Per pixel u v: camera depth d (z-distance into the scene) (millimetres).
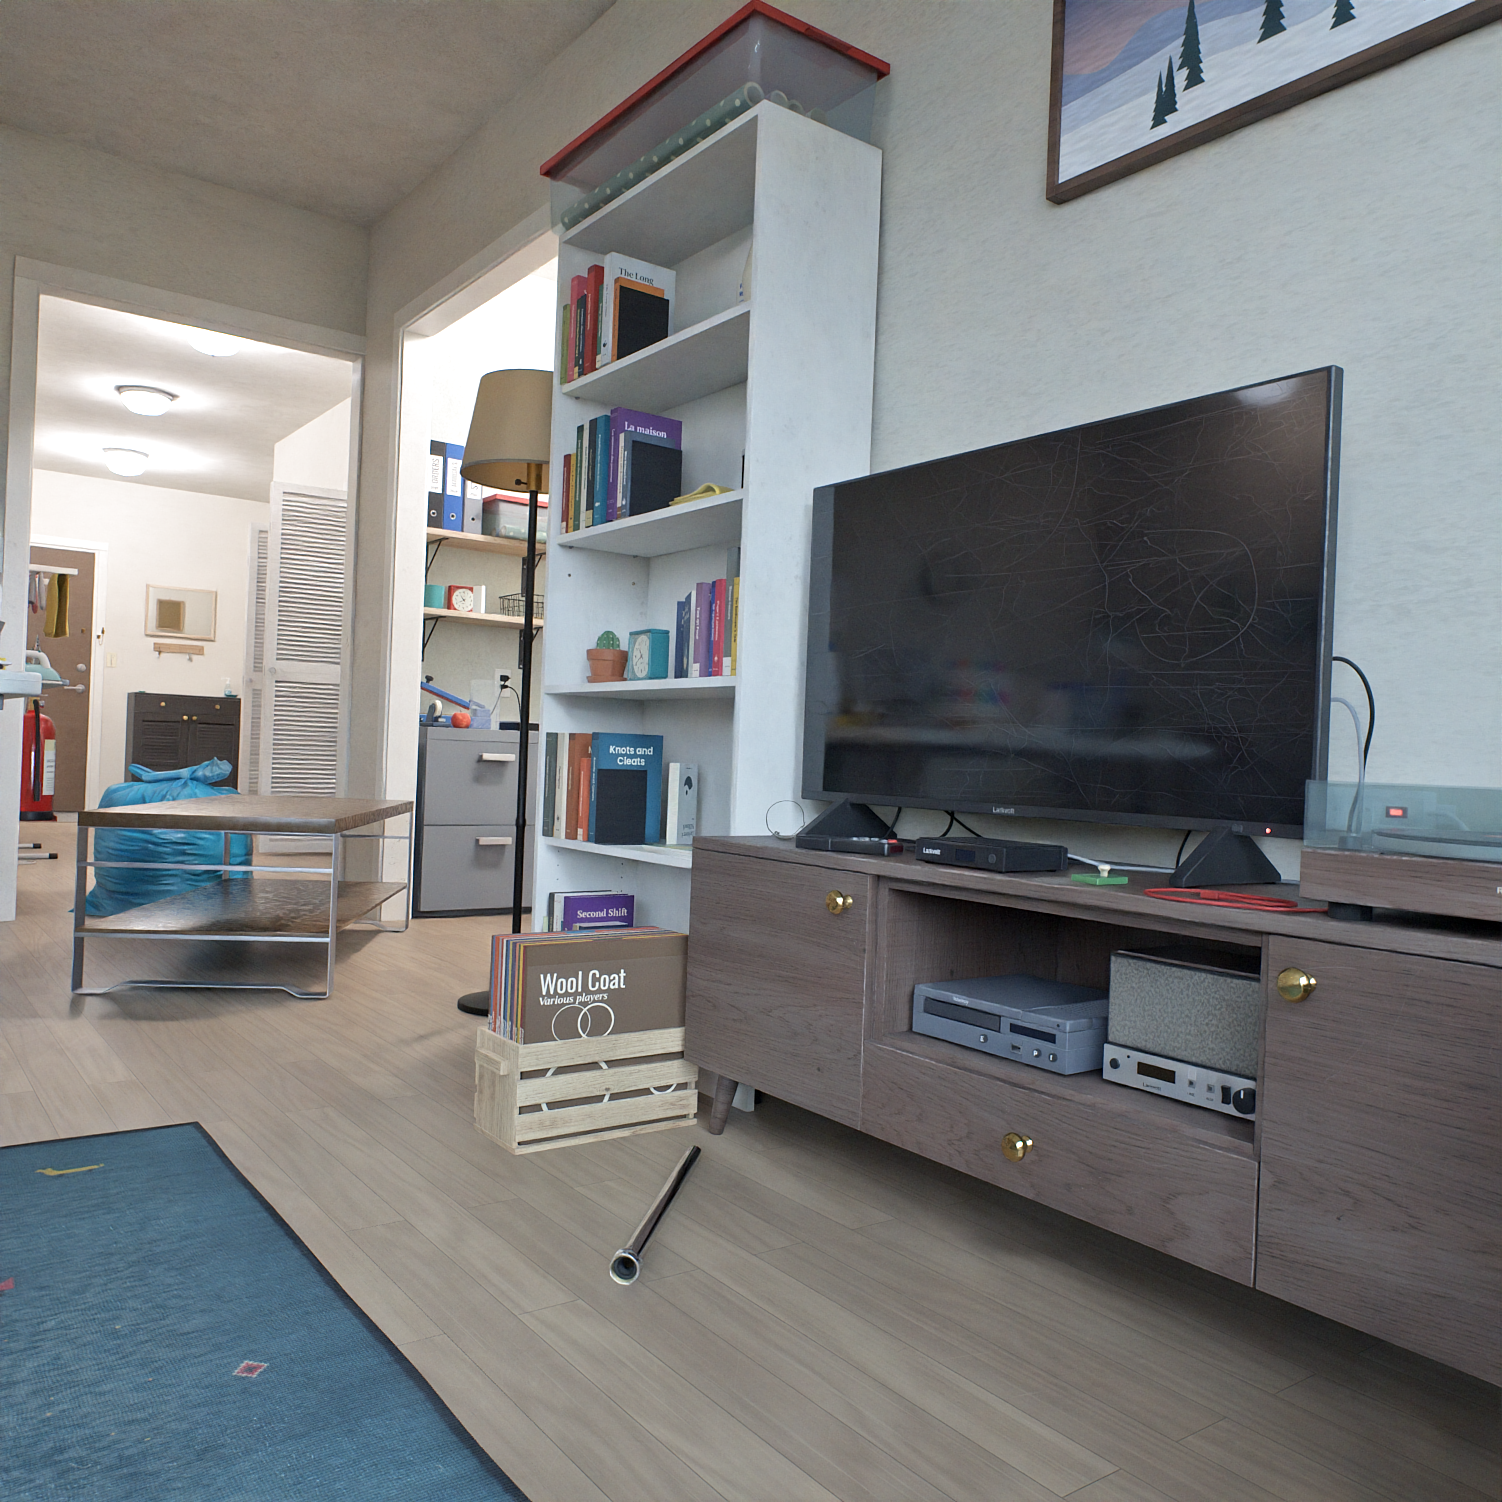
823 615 2182
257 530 8031
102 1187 1717
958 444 2213
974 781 1881
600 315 2682
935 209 2280
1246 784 1519
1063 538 1759
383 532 4549
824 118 2326
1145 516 1649
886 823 2332
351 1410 1165
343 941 3962
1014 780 1817
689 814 2658
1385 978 1160
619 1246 1607
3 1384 1197
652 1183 1847
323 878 5744
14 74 3751
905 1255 1614
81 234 4199
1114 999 1500
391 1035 2715
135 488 9841
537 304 5198
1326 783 1458
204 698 9907
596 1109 2035
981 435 2169
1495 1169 1079
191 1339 1295
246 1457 1087
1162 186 1885
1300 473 1476
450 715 4826
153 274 4332
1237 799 1528
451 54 3549
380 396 4622
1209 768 1561
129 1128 2007
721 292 2766
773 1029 1904
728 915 2009
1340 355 1652
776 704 2253
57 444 8597
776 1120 2193
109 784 9779
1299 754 1465
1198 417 1590
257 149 4169
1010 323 2123
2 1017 2740
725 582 2278
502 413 2925
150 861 4270
